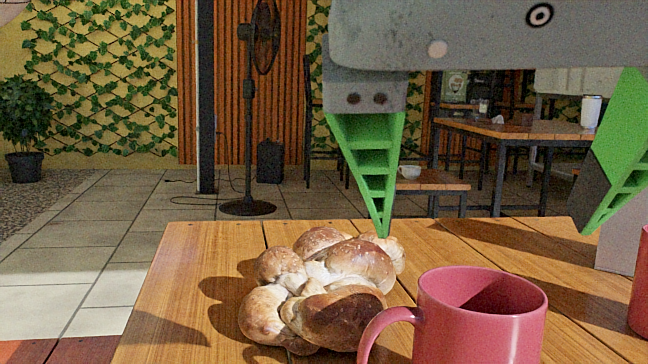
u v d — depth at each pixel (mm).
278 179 4448
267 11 3200
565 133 2393
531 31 143
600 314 524
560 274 629
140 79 4735
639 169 193
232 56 4821
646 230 501
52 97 4618
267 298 443
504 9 138
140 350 425
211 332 459
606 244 639
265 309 433
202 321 478
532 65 151
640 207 613
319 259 497
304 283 454
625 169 193
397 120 172
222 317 487
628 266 629
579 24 142
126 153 4798
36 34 4513
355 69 166
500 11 139
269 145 4397
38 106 4057
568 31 143
